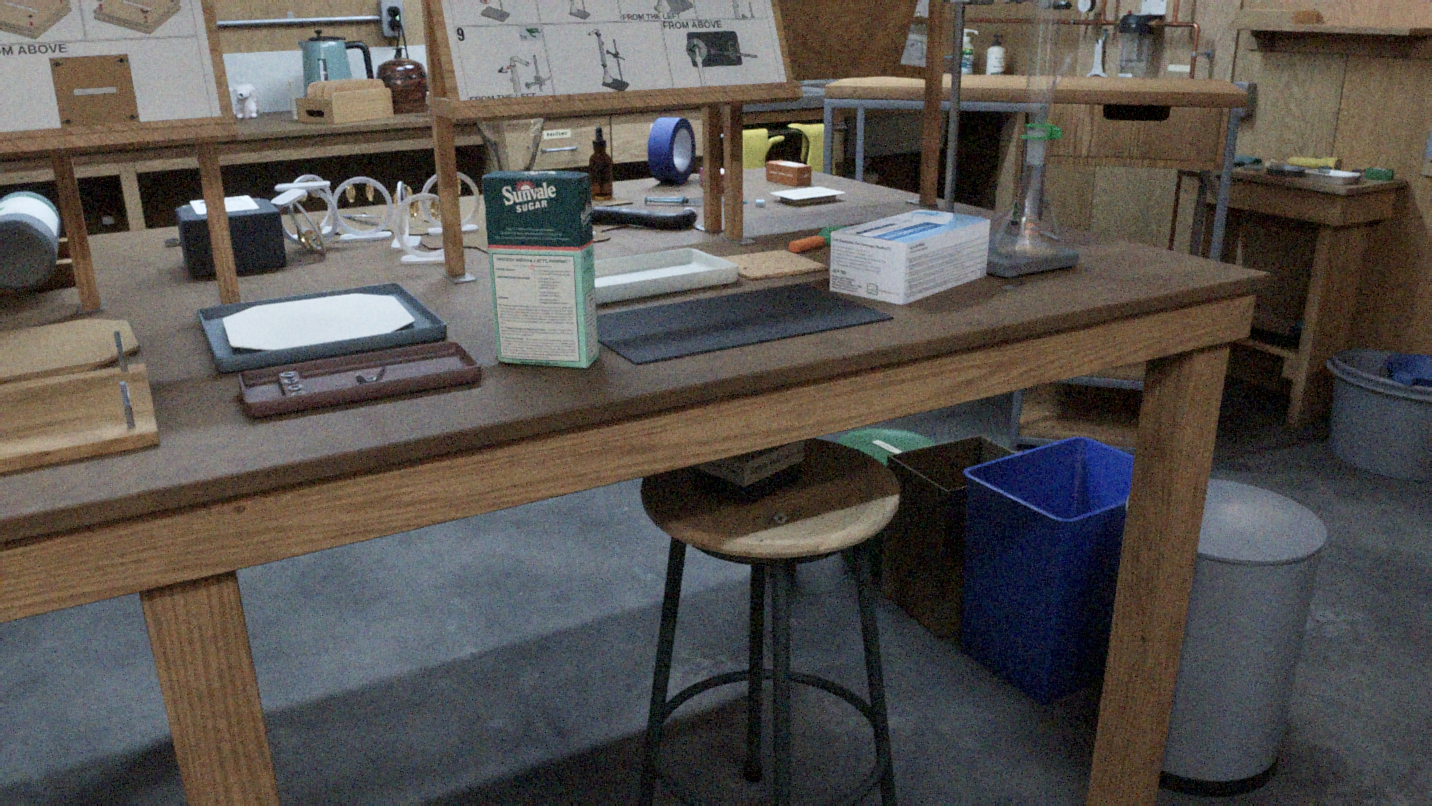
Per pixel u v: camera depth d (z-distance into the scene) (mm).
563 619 2263
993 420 3289
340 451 832
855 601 2314
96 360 1033
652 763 1488
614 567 2469
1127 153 2717
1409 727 1871
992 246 1389
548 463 930
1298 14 3080
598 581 2410
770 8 1372
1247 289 1310
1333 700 1951
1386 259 3099
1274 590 1594
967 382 1141
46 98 1008
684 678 2060
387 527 877
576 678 2064
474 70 1195
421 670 2094
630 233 1597
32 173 2644
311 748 1873
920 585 2202
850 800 1409
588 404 923
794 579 2406
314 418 900
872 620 1469
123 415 878
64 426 857
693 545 1287
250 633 2223
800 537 1252
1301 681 2009
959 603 2175
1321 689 1983
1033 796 1735
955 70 1395
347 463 835
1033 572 1902
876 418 1094
